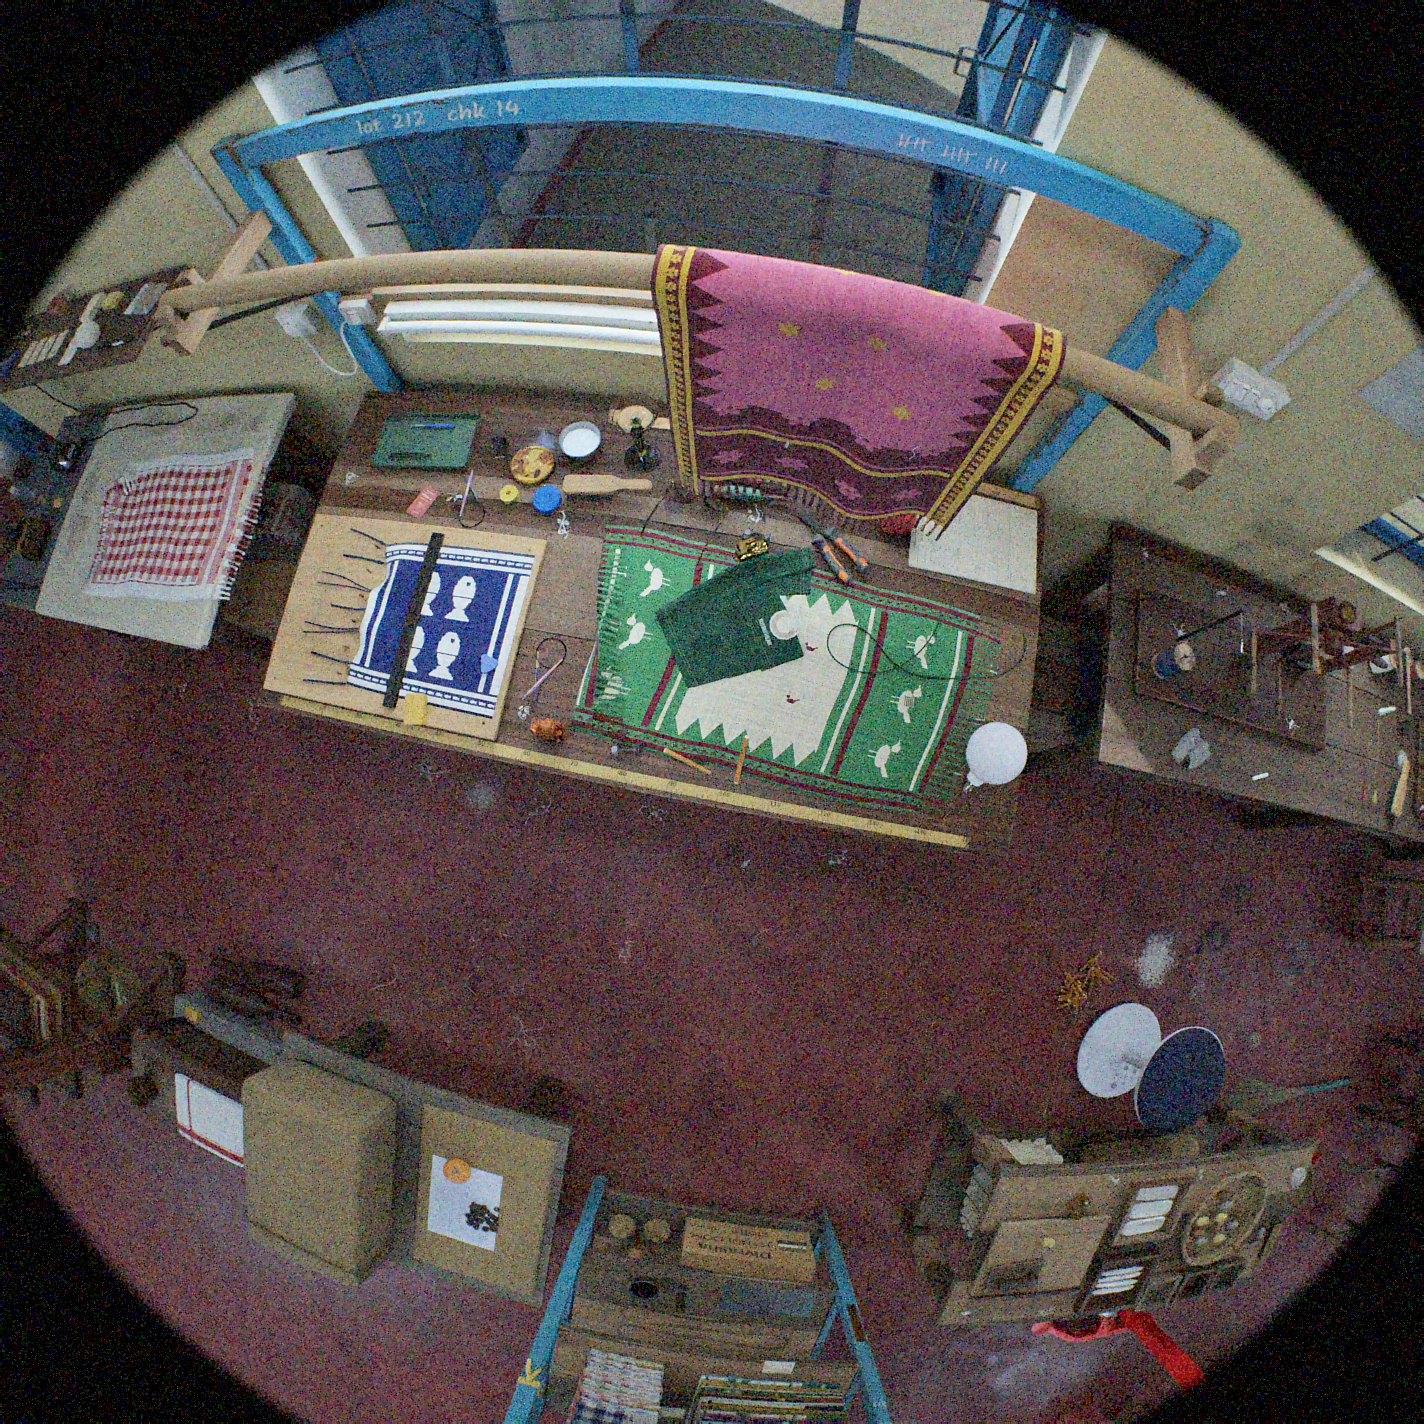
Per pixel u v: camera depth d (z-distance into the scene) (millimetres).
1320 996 2109
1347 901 2159
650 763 1439
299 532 2094
